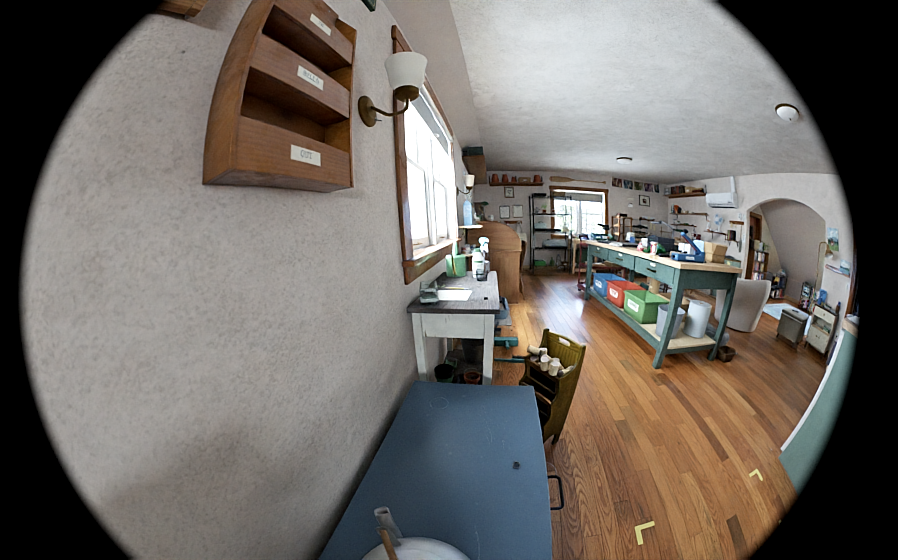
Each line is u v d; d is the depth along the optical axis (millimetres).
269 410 309
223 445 208
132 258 119
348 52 316
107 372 78
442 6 588
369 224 660
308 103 290
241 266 278
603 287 2647
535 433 610
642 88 1032
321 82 280
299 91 246
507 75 1343
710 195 2587
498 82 1468
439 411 748
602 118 1831
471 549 292
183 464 135
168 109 102
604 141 2501
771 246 1966
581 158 3512
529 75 1302
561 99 1621
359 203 598
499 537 314
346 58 318
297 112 311
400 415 733
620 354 1734
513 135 2771
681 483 511
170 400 152
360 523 353
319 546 300
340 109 353
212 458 182
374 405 679
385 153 725
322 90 290
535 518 346
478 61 1175
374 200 680
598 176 4563
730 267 1027
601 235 4795
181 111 122
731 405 757
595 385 1421
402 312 931
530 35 805
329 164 357
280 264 356
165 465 110
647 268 1594
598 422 1094
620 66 867
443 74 1232
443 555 225
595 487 704
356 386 588
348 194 544
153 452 102
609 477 730
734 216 2159
